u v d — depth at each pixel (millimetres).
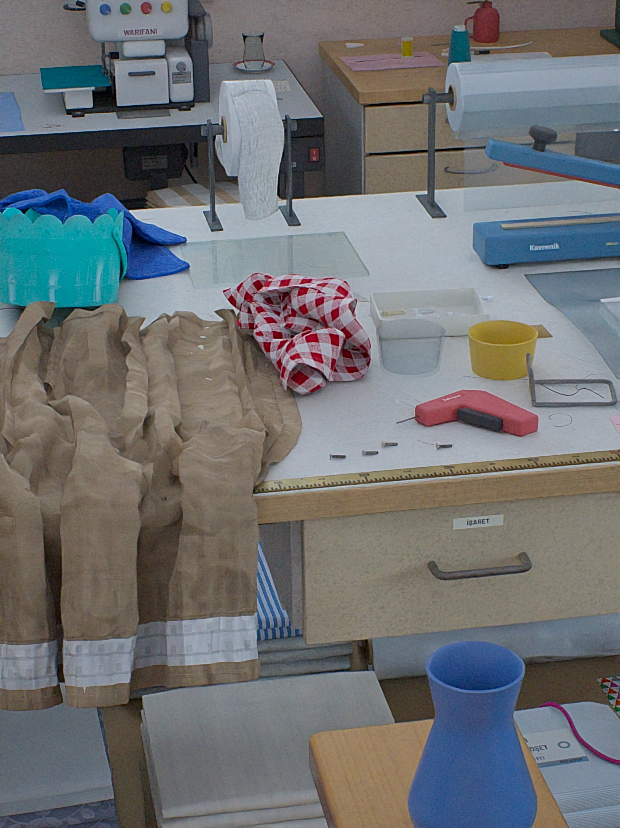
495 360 2442
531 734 2738
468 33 4313
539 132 2789
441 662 1018
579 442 2277
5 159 4698
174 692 2742
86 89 4206
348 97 4419
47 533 2117
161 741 2632
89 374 2461
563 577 2287
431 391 2425
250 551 2116
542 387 2432
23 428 2240
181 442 2225
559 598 2298
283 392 2423
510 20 4784
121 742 2857
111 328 2552
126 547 2089
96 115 4232
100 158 4739
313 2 4679
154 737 2643
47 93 4419
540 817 1090
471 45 4628
